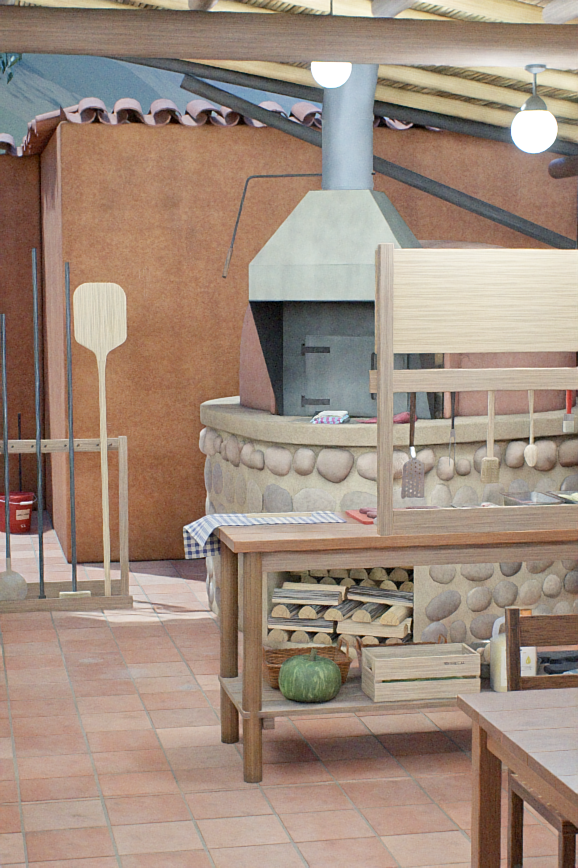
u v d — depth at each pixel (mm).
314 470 7516
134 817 5296
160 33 5027
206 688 6998
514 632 4290
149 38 5026
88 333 8891
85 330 8889
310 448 7516
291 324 7946
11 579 8723
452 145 10394
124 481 8902
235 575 6099
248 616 5602
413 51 5211
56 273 10549
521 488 7842
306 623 7657
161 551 10251
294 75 8558
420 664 5774
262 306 7651
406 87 8861
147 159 9999
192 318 10151
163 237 10065
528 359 8079
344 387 7854
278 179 10181
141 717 6522
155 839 5085
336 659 6161
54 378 11053
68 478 10085
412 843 5044
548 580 7997
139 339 10095
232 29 5070
